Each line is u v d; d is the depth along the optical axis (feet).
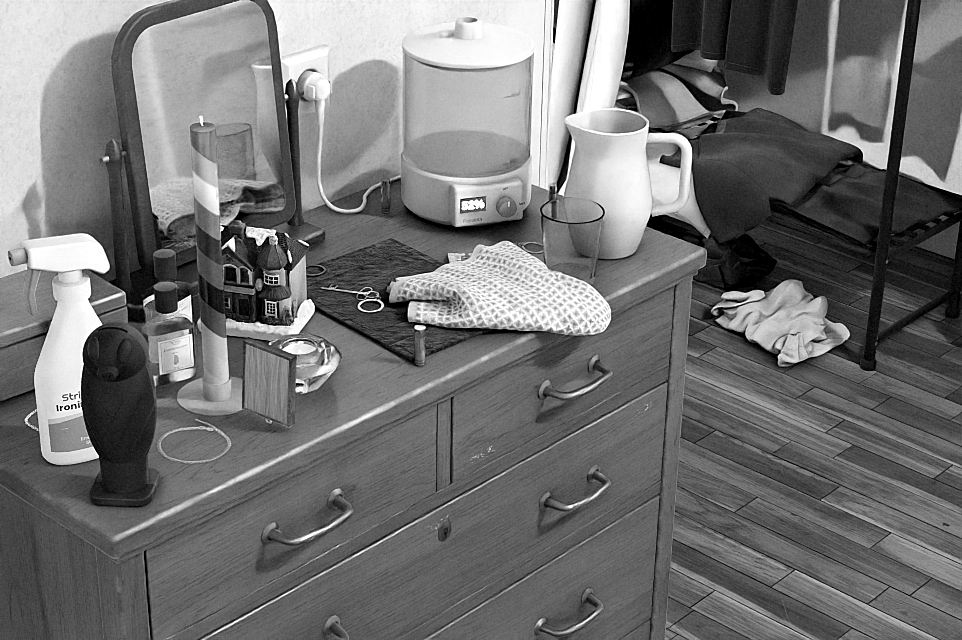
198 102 6.929
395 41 8.039
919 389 12.471
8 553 6.225
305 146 7.841
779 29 12.258
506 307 6.847
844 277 14.002
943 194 13.069
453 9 8.247
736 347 12.959
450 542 6.986
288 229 7.511
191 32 6.831
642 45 13.574
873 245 12.447
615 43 12.621
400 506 6.686
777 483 11.374
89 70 6.880
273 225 7.362
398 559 6.780
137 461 5.766
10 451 6.051
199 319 6.812
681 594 10.316
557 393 7.068
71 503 5.783
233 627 6.223
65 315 5.791
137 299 6.921
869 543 10.807
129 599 5.803
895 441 11.851
